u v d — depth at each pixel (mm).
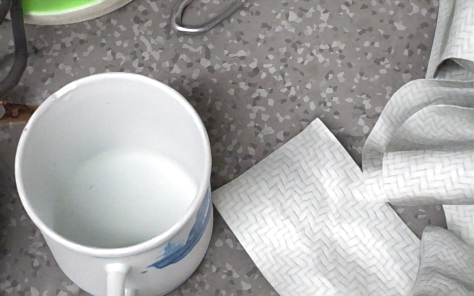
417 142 434
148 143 460
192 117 408
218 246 458
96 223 458
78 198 462
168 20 495
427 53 488
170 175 465
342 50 489
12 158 473
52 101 411
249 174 464
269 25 494
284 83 484
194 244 425
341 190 458
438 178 395
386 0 497
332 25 493
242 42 491
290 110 479
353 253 452
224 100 481
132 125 447
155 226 457
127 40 492
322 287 446
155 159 466
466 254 423
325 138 464
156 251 401
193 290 452
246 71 486
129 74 413
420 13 495
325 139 464
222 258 456
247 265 455
